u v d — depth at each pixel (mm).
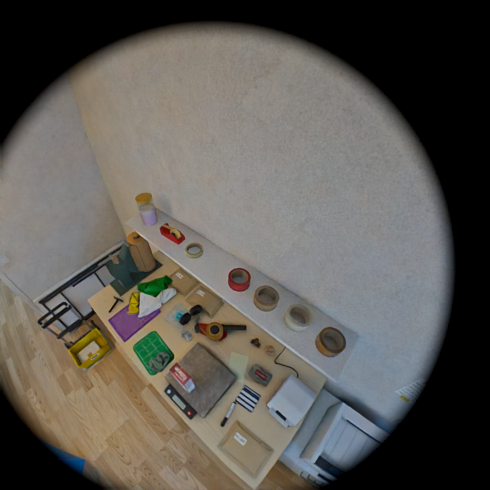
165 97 802
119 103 1030
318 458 871
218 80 613
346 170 528
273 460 898
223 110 671
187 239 1224
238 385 1135
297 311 894
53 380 1948
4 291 2680
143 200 1177
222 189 902
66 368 2033
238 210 909
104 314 1438
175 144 936
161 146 1013
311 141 547
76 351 2091
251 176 759
